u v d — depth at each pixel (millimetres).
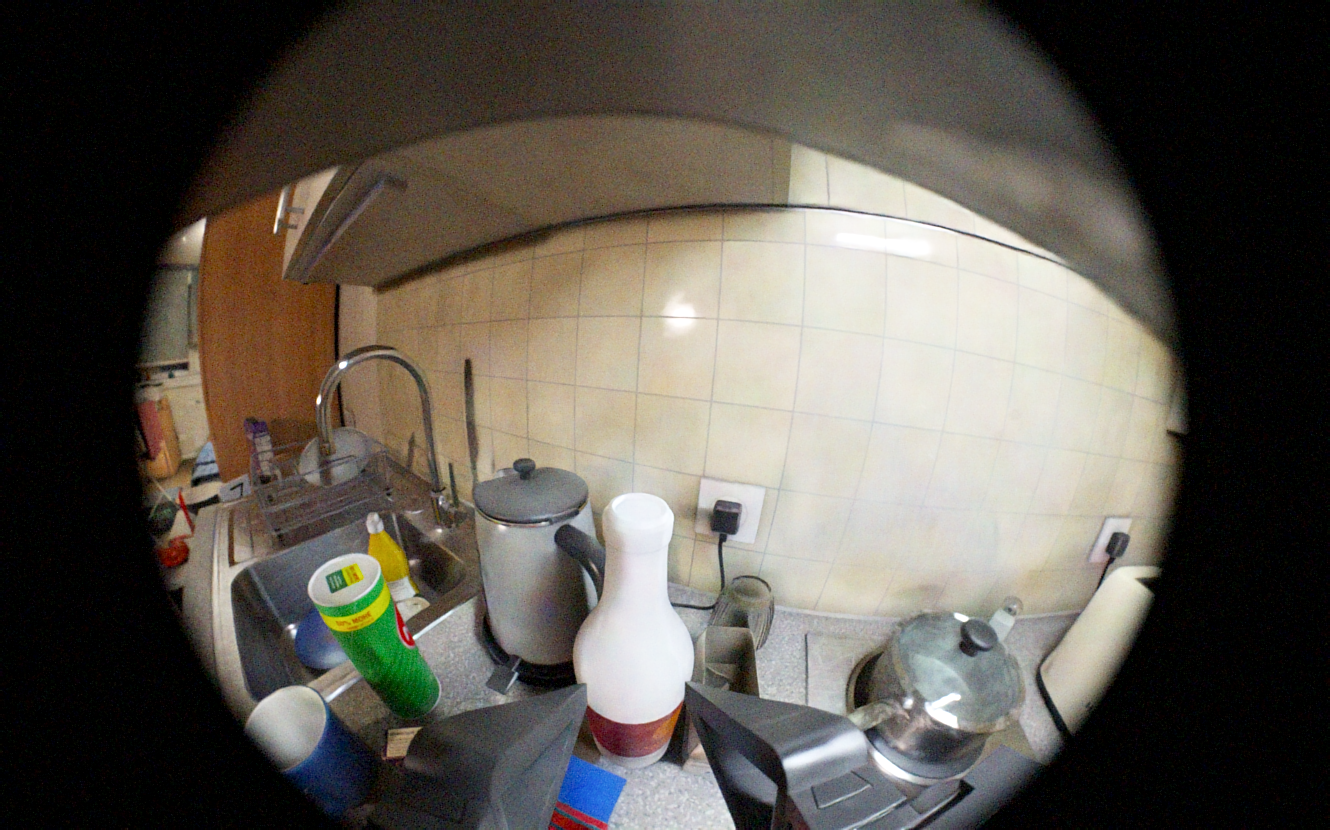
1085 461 175
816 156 267
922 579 293
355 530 406
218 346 389
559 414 448
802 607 361
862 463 311
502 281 454
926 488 284
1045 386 201
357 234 297
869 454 307
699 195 301
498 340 474
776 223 303
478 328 490
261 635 153
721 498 370
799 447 337
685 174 258
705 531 385
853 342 297
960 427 259
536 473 300
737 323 340
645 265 366
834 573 339
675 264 353
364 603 134
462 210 310
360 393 817
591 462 441
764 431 349
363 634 128
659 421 393
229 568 159
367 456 467
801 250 299
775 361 332
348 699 130
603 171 256
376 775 78
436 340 547
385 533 373
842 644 286
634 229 363
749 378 346
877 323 283
